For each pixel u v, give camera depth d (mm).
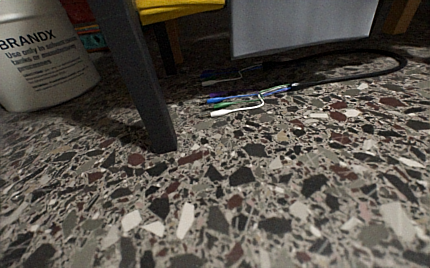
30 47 495
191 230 220
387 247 182
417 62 487
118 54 221
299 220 213
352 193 230
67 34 574
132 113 475
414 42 602
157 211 246
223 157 308
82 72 623
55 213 265
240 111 414
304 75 517
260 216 223
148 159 329
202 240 210
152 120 286
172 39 710
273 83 503
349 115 351
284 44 373
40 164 359
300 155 289
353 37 378
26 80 519
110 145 378
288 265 181
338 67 528
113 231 232
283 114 382
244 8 325
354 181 242
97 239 227
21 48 484
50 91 560
